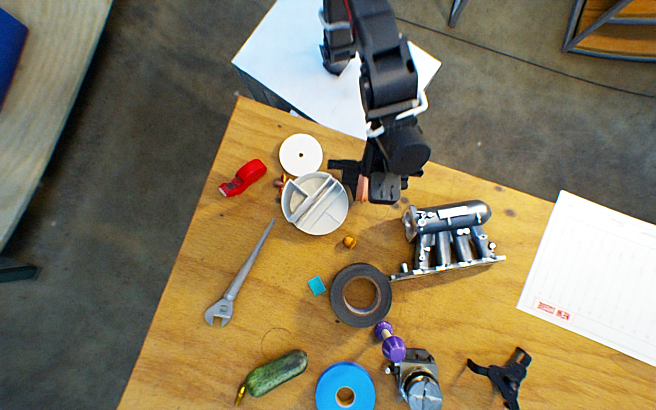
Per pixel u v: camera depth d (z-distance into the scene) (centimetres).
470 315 79.6
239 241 80.4
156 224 160.2
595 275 80.3
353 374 76.1
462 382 78.6
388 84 44.2
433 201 81.3
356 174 58.3
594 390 78.8
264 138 82.0
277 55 89.9
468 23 167.7
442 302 79.8
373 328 79.3
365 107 48.4
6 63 140.6
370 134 49.1
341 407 75.6
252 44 90.0
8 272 147.0
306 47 90.1
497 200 81.4
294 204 80.7
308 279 79.9
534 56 166.8
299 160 80.5
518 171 163.1
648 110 165.3
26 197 141.0
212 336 78.9
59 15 145.6
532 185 162.7
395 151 45.7
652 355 79.3
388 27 44.6
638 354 79.2
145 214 160.4
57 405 154.8
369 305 79.6
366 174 56.4
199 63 165.4
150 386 78.1
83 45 144.9
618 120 165.0
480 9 168.2
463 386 78.6
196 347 78.7
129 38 166.0
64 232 159.6
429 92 165.3
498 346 79.2
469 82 165.8
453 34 167.3
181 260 80.0
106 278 158.4
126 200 160.8
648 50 160.5
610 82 166.2
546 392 78.6
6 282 158.1
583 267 80.4
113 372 155.7
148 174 161.7
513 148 163.8
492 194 81.5
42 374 155.6
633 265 80.5
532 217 81.2
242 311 79.3
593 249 80.7
